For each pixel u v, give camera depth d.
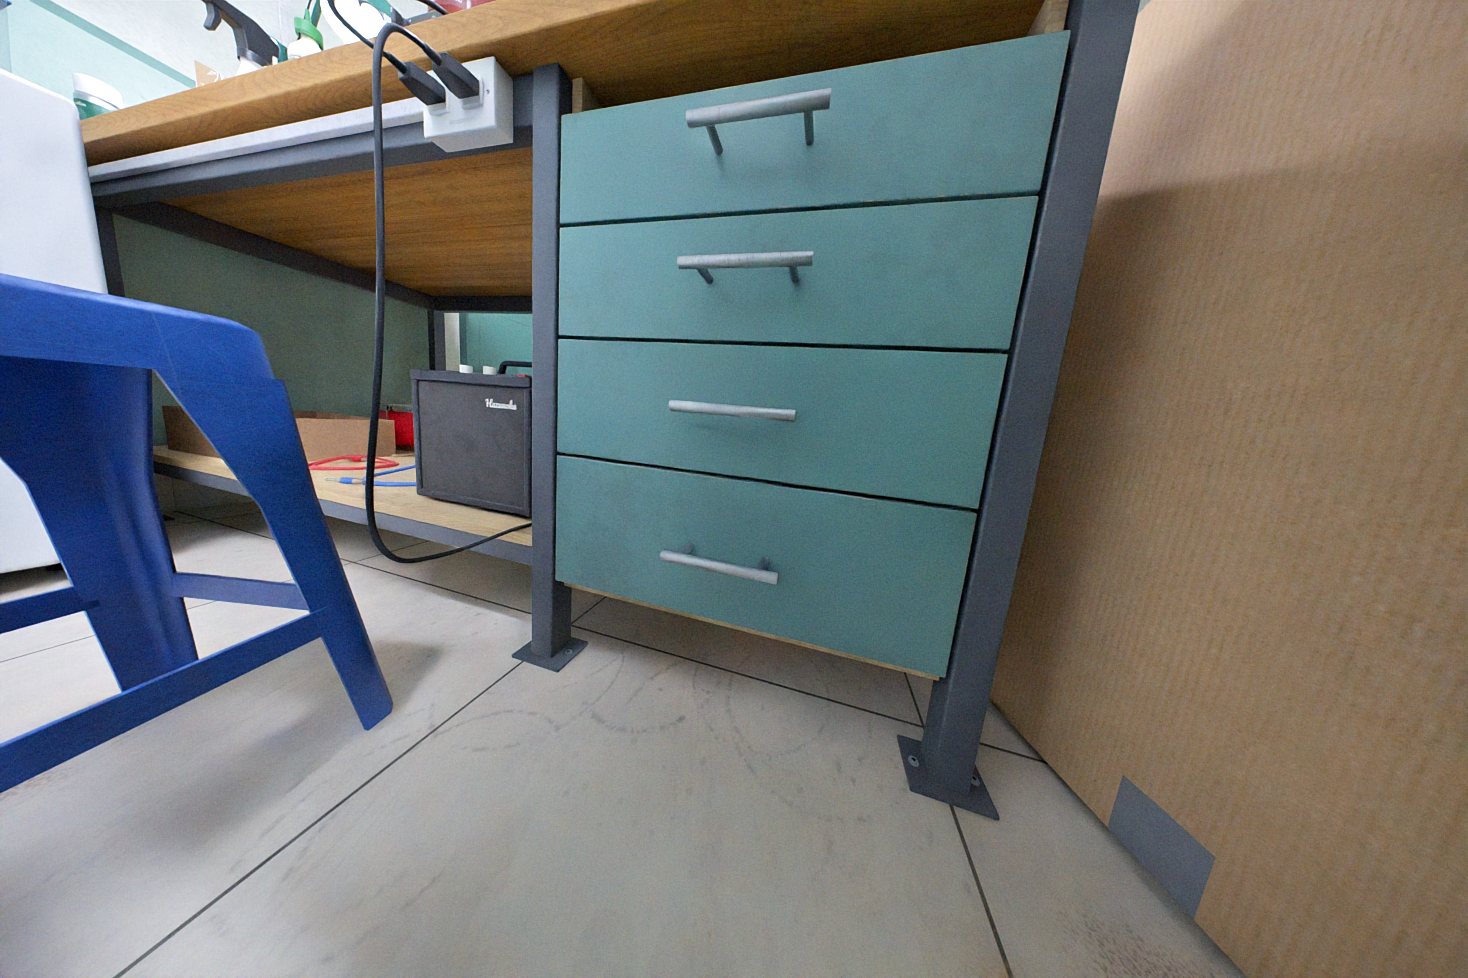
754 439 0.358
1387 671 0.194
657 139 0.349
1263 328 0.252
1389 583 0.196
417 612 0.553
